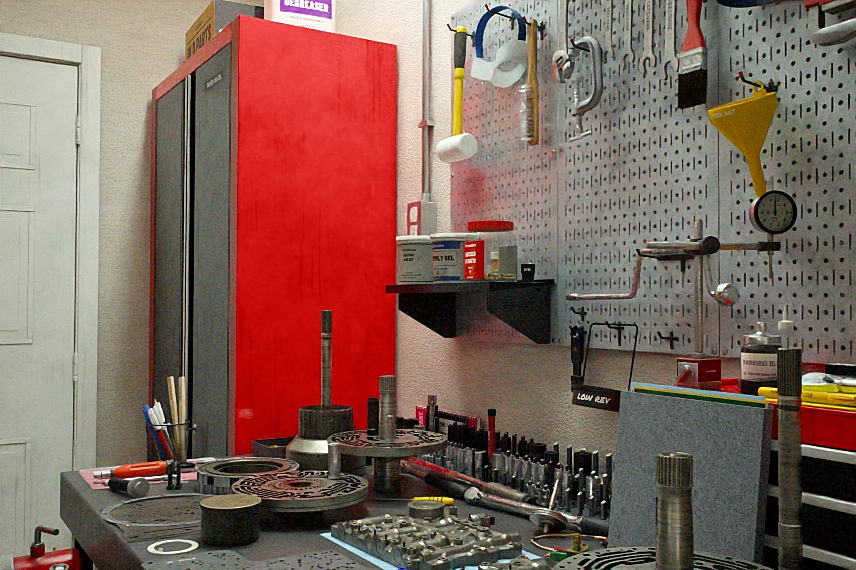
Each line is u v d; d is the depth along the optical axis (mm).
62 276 2737
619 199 1593
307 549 1282
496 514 1499
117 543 1358
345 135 2261
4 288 2645
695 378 1124
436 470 1761
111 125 2825
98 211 2782
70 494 1744
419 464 1820
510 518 1471
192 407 2461
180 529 1381
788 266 1284
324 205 2224
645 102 1564
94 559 1517
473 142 1943
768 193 1119
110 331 2812
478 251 1706
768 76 1319
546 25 1782
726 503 1003
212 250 2268
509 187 1883
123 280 2837
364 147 2291
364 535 1268
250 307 2111
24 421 2670
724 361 1405
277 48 2161
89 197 2768
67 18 2758
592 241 1652
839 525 925
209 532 1302
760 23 1333
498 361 1939
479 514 1381
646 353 1553
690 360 1132
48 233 2717
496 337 1915
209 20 2592
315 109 2215
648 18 1495
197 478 1683
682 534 804
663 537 810
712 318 1404
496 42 1933
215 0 2548
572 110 1633
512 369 1894
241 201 2103
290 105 2178
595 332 1641
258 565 1195
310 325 2197
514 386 1887
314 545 1303
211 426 2253
